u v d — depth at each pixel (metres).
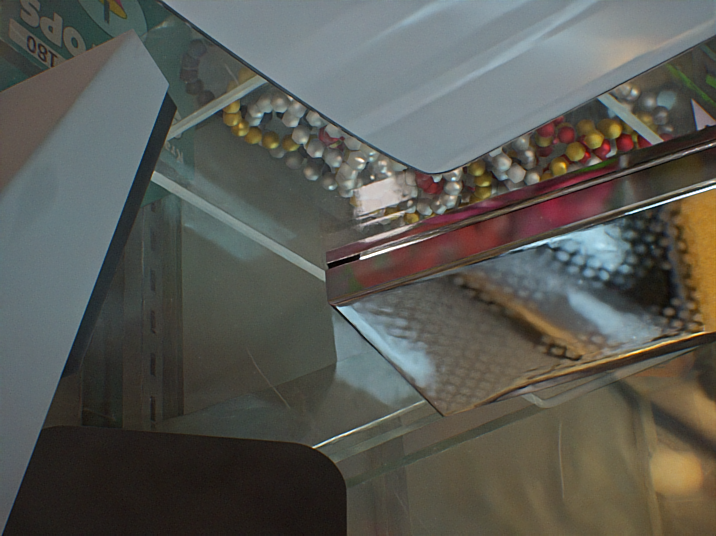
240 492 0.405
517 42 0.259
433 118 0.275
